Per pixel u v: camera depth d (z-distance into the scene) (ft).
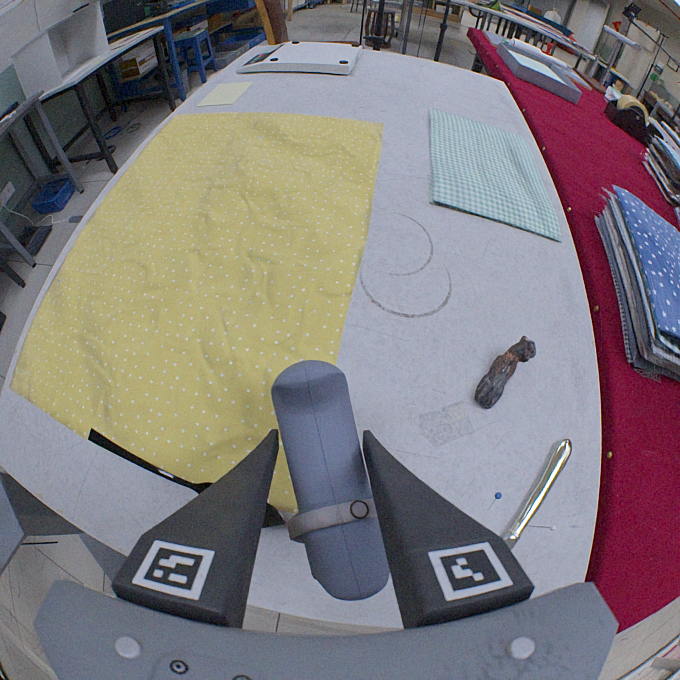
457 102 1.406
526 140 1.283
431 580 0.212
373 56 1.665
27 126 3.122
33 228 4.053
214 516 0.287
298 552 0.600
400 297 0.862
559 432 0.727
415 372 0.780
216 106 1.284
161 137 1.167
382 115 1.261
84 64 2.972
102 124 5.425
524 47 2.152
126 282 0.844
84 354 0.745
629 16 1.637
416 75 1.541
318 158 1.087
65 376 0.713
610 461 0.695
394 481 0.382
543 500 0.629
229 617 0.180
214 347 0.778
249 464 0.413
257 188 1.006
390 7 12.734
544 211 1.034
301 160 1.080
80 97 2.939
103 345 0.760
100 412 0.686
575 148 1.358
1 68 1.510
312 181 1.031
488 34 2.504
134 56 4.610
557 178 1.204
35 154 3.785
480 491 0.667
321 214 0.967
